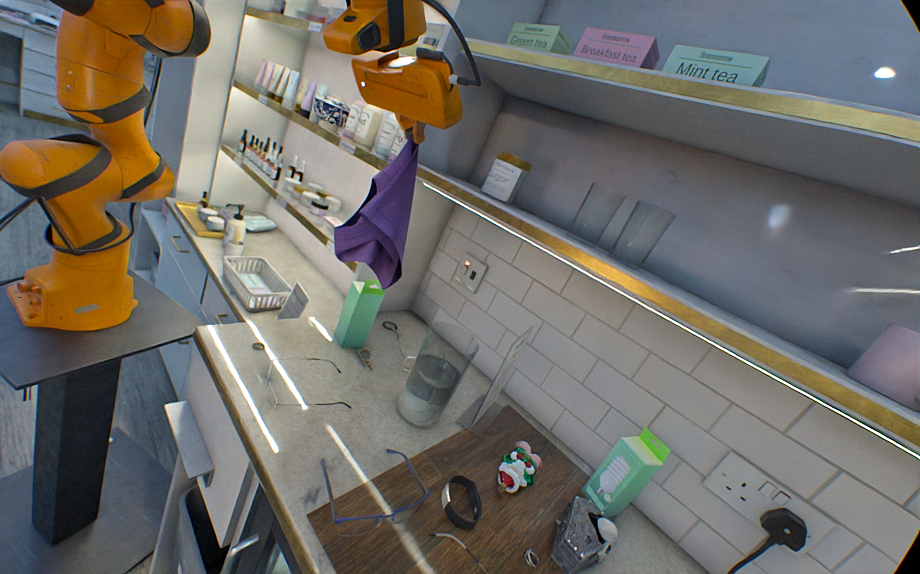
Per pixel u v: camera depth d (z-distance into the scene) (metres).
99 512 1.079
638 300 0.551
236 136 1.552
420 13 0.429
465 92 0.841
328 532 0.449
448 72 0.427
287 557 0.494
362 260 0.584
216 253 1.257
